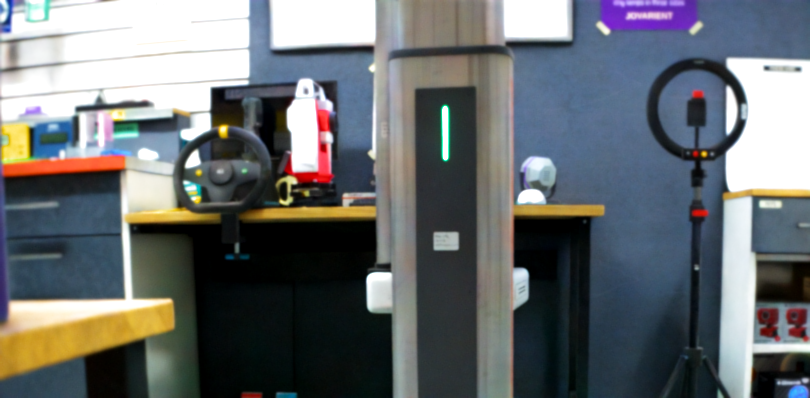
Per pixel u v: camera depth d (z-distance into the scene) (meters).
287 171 2.193
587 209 2.084
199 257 2.713
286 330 2.726
